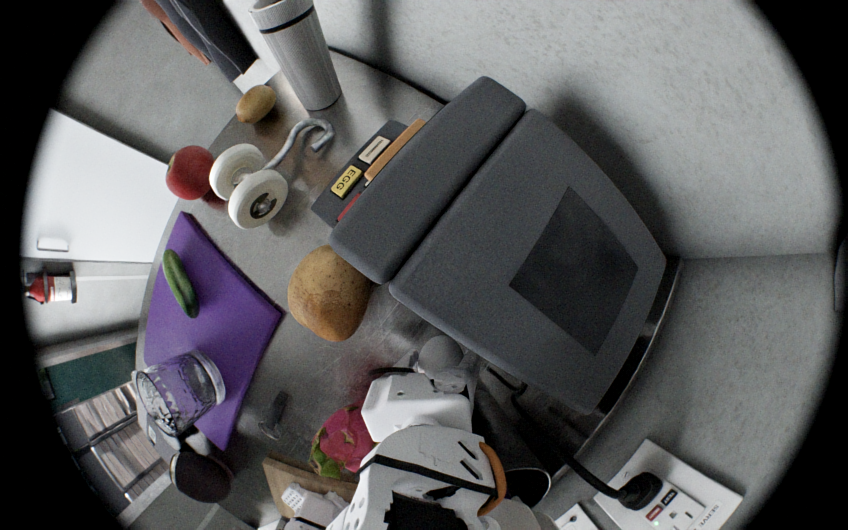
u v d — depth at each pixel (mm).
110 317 391
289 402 201
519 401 232
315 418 204
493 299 92
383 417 112
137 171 392
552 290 95
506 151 95
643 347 152
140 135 329
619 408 141
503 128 96
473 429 151
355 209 87
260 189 161
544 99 157
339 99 218
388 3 125
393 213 88
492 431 146
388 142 192
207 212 194
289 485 173
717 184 81
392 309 219
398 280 88
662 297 160
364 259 87
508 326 92
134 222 480
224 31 189
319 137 215
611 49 77
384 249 87
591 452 134
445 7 113
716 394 63
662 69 61
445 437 97
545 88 145
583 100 131
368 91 222
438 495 73
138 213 490
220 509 294
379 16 146
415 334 221
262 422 187
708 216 106
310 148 213
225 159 141
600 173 102
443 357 183
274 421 186
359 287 171
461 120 93
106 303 359
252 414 193
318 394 206
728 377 60
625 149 139
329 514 138
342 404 209
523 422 221
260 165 187
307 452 199
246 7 143
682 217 135
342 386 210
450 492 71
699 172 91
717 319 95
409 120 227
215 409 173
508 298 93
